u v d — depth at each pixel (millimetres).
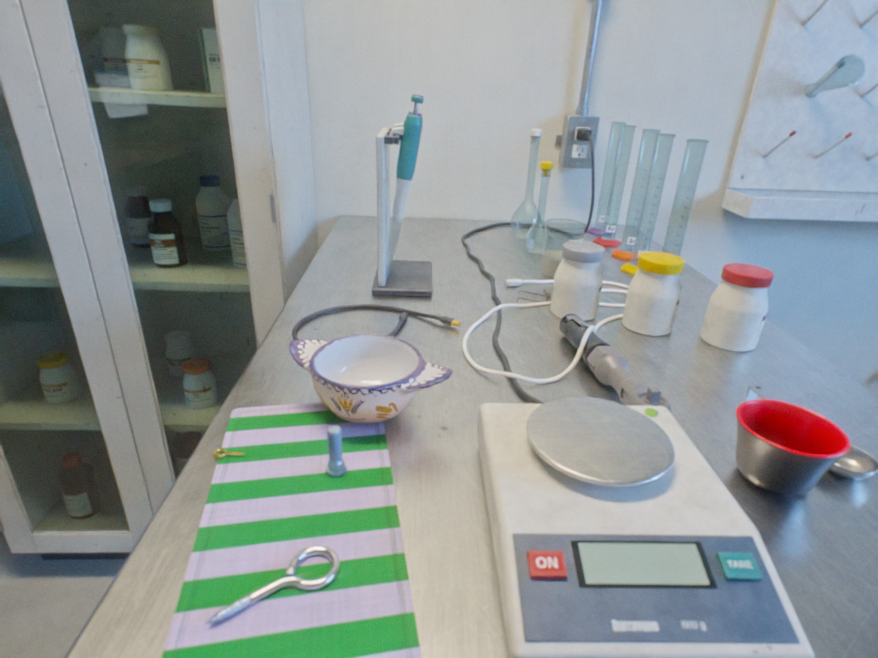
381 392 499
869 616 372
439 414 570
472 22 1196
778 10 1192
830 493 484
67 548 1330
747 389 645
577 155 1274
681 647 321
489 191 1356
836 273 1484
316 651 329
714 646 323
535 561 348
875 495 484
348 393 496
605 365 620
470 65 1232
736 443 501
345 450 505
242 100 909
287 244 1079
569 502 393
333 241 1144
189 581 371
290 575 372
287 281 1085
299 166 1169
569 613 331
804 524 447
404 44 1210
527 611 330
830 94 1270
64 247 1007
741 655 321
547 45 1220
